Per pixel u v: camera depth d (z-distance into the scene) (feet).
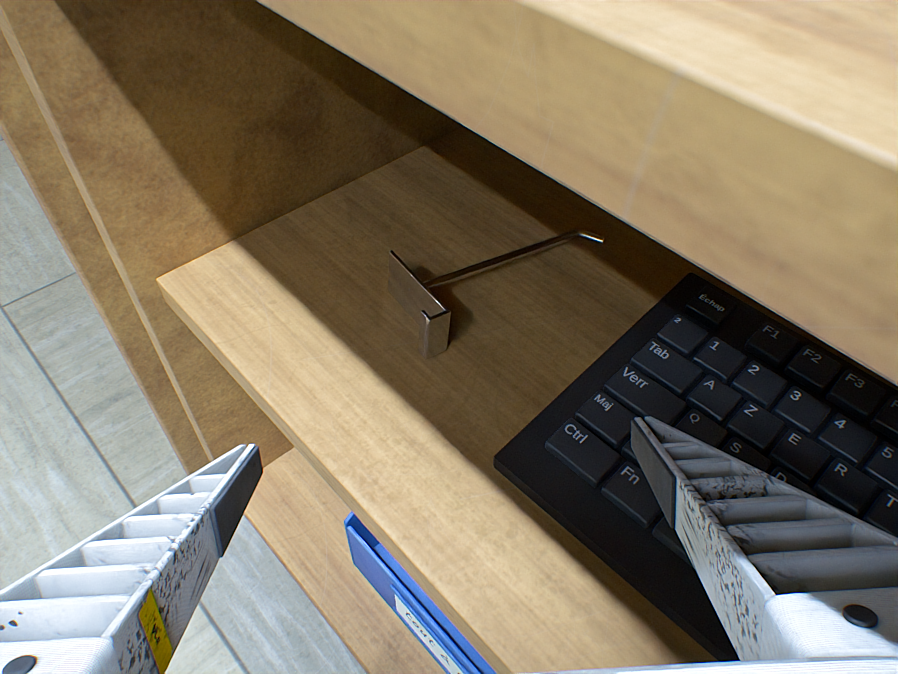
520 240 1.238
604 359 0.999
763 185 0.186
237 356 1.051
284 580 1.820
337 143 1.272
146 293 1.170
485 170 1.378
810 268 0.188
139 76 0.953
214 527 0.497
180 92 1.007
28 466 2.035
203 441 1.520
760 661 0.281
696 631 0.770
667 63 0.190
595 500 0.867
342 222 1.265
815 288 0.190
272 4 0.331
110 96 0.942
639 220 0.226
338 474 0.918
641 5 0.210
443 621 1.461
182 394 1.374
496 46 0.234
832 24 0.203
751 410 0.911
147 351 1.559
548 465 0.900
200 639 1.718
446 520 0.877
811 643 0.312
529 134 0.244
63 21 0.851
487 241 1.235
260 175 1.193
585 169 0.232
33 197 2.878
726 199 0.197
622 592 0.819
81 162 0.966
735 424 0.901
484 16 0.231
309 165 1.256
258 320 1.100
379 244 1.226
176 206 1.113
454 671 1.325
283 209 1.273
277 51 1.078
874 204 0.167
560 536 0.864
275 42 1.066
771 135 0.177
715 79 0.182
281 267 1.183
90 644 0.349
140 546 0.449
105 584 0.420
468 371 1.038
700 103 0.188
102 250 1.336
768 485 0.467
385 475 0.918
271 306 1.121
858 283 0.180
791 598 0.340
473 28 0.238
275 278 1.165
